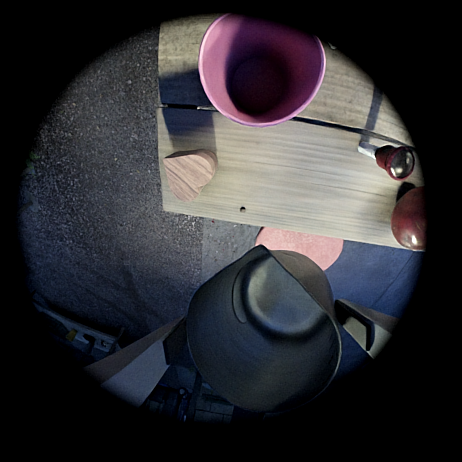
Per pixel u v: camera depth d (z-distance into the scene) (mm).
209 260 1355
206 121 211
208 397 2084
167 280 1571
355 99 172
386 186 211
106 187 1171
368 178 211
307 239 597
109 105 894
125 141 989
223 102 128
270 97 184
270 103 187
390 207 224
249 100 189
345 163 208
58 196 1287
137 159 1036
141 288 1709
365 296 1310
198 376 2510
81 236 1476
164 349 70
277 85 177
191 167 202
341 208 238
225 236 1216
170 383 3616
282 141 209
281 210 255
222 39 107
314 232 264
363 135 188
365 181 214
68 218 1392
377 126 180
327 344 93
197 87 193
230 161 231
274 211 257
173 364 2777
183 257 1390
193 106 223
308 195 237
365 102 171
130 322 2175
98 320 2365
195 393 2301
